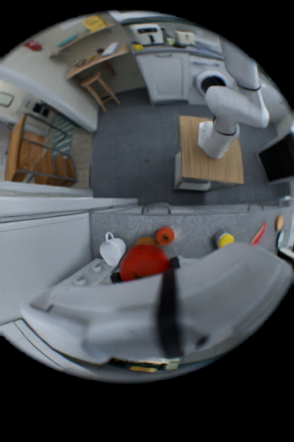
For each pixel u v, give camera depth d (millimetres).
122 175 1426
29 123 1565
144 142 1337
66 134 1791
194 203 1137
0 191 472
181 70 577
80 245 425
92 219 486
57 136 1940
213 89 154
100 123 1572
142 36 263
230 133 255
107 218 461
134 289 70
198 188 996
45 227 283
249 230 262
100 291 75
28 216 241
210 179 481
